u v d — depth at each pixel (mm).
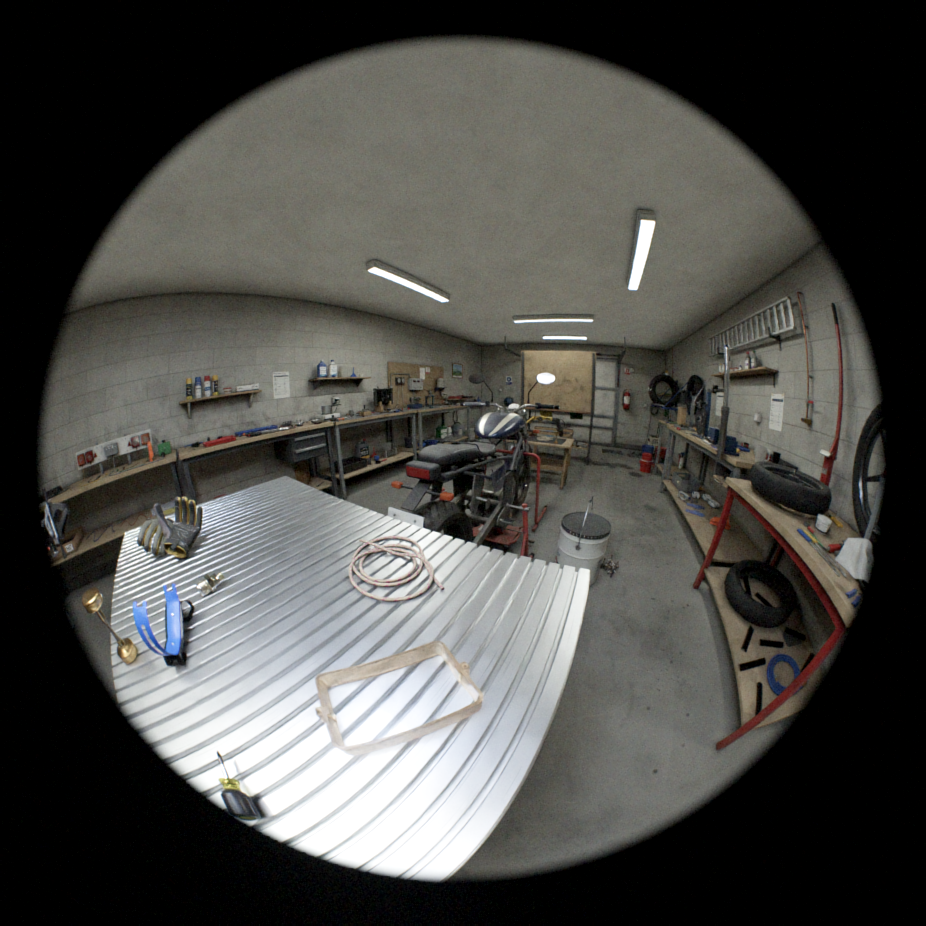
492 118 390
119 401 783
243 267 1247
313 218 994
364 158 594
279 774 77
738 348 1503
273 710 167
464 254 1794
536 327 4330
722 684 447
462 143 564
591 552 1367
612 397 5396
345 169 641
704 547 1327
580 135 398
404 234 1421
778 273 500
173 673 121
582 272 1904
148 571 288
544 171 717
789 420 820
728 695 367
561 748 497
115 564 667
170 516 571
